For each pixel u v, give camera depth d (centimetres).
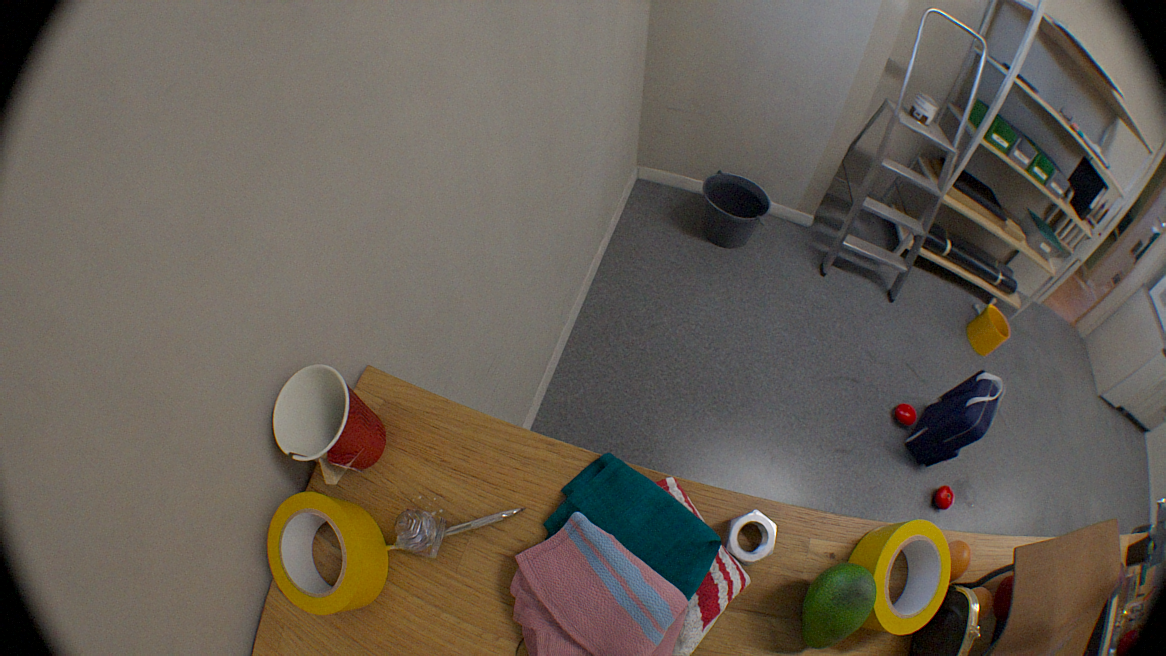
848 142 129.8
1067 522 79.3
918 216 168.4
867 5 78.0
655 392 133.4
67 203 5.9
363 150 31.6
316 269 31.0
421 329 52.8
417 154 39.8
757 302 152.4
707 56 124.6
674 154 172.6
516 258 79.4
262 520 27.6
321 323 33.5
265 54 16.6
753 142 151.0
